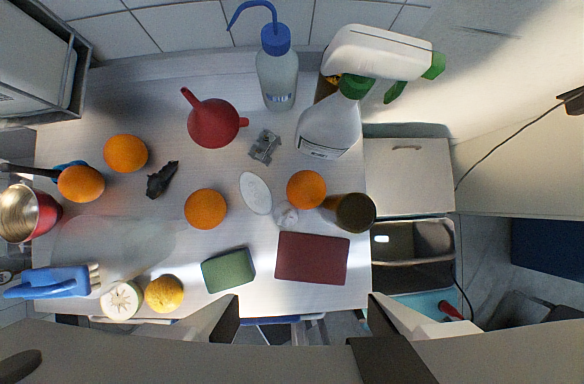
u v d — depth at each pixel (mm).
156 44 317
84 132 376
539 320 1306
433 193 687
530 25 272
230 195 381
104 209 368
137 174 376
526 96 508
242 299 369
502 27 284
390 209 676
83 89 282
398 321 58
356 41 128
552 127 586
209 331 59
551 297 1324
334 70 157
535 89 466
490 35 305
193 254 371
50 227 323
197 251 372
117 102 384
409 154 692
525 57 349
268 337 983
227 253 356
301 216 384
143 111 385
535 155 654
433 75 139
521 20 265
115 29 271
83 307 353
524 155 696
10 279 786
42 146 370
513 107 587
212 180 382
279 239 371
